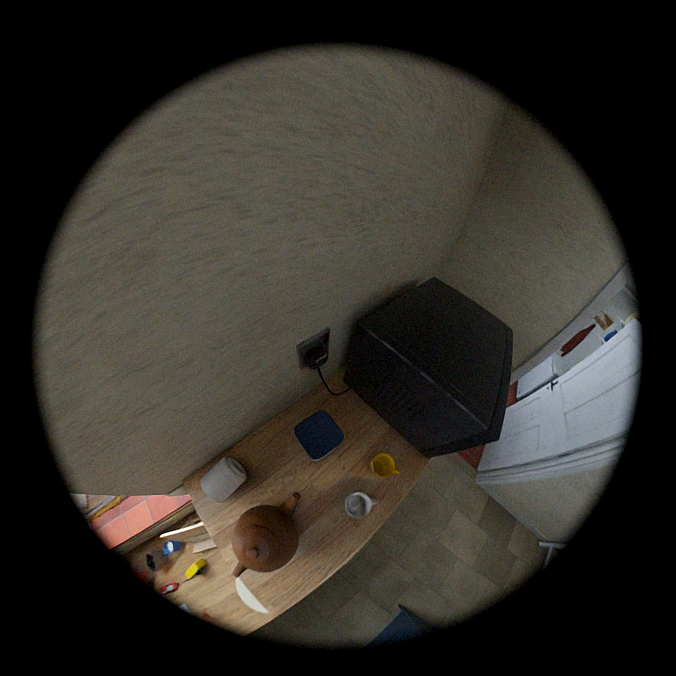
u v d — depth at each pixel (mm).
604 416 417
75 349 65
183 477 299
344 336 459
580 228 248
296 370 391
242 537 185
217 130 62
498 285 634
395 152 169
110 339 91
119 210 54
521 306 584
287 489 340
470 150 261
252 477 345
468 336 365
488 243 577
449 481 1349
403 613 503
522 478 832
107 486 125
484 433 225
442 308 428
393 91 91
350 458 407
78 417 77
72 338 61
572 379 853
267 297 213
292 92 64
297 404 493
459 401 249
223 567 352
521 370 679
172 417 196
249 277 176
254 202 125
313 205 167
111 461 126
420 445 392
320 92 72
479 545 858
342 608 579
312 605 586
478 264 664
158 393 160
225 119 59
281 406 456
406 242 369
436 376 280
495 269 611
